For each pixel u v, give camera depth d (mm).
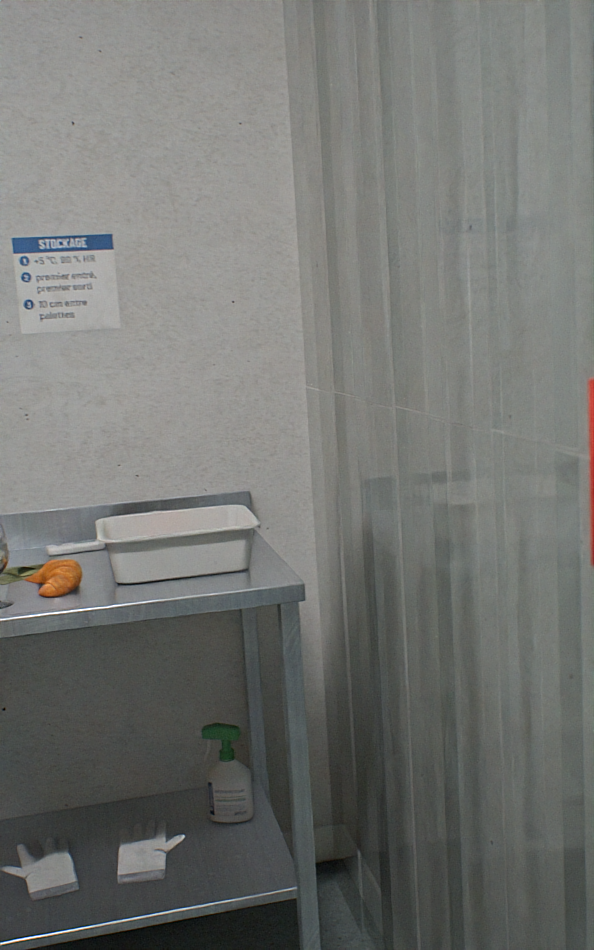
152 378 2276
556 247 1164
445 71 1438
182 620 2369
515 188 1255
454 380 1516
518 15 1202
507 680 1424
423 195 1570
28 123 2142
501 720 1459
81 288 2212
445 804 1743
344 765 2466
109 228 2209
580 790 1234
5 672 2290
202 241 2259
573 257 1129
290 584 1815
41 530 2238
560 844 1306
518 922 1470
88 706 2345
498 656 1450
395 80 1646
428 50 1491
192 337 2284
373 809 2231
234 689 2421
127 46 2167
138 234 2225
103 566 2030
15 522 2222
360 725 2271
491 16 1275
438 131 1485
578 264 1119
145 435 2290
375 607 2060
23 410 2220
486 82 1306
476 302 1407
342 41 1914
